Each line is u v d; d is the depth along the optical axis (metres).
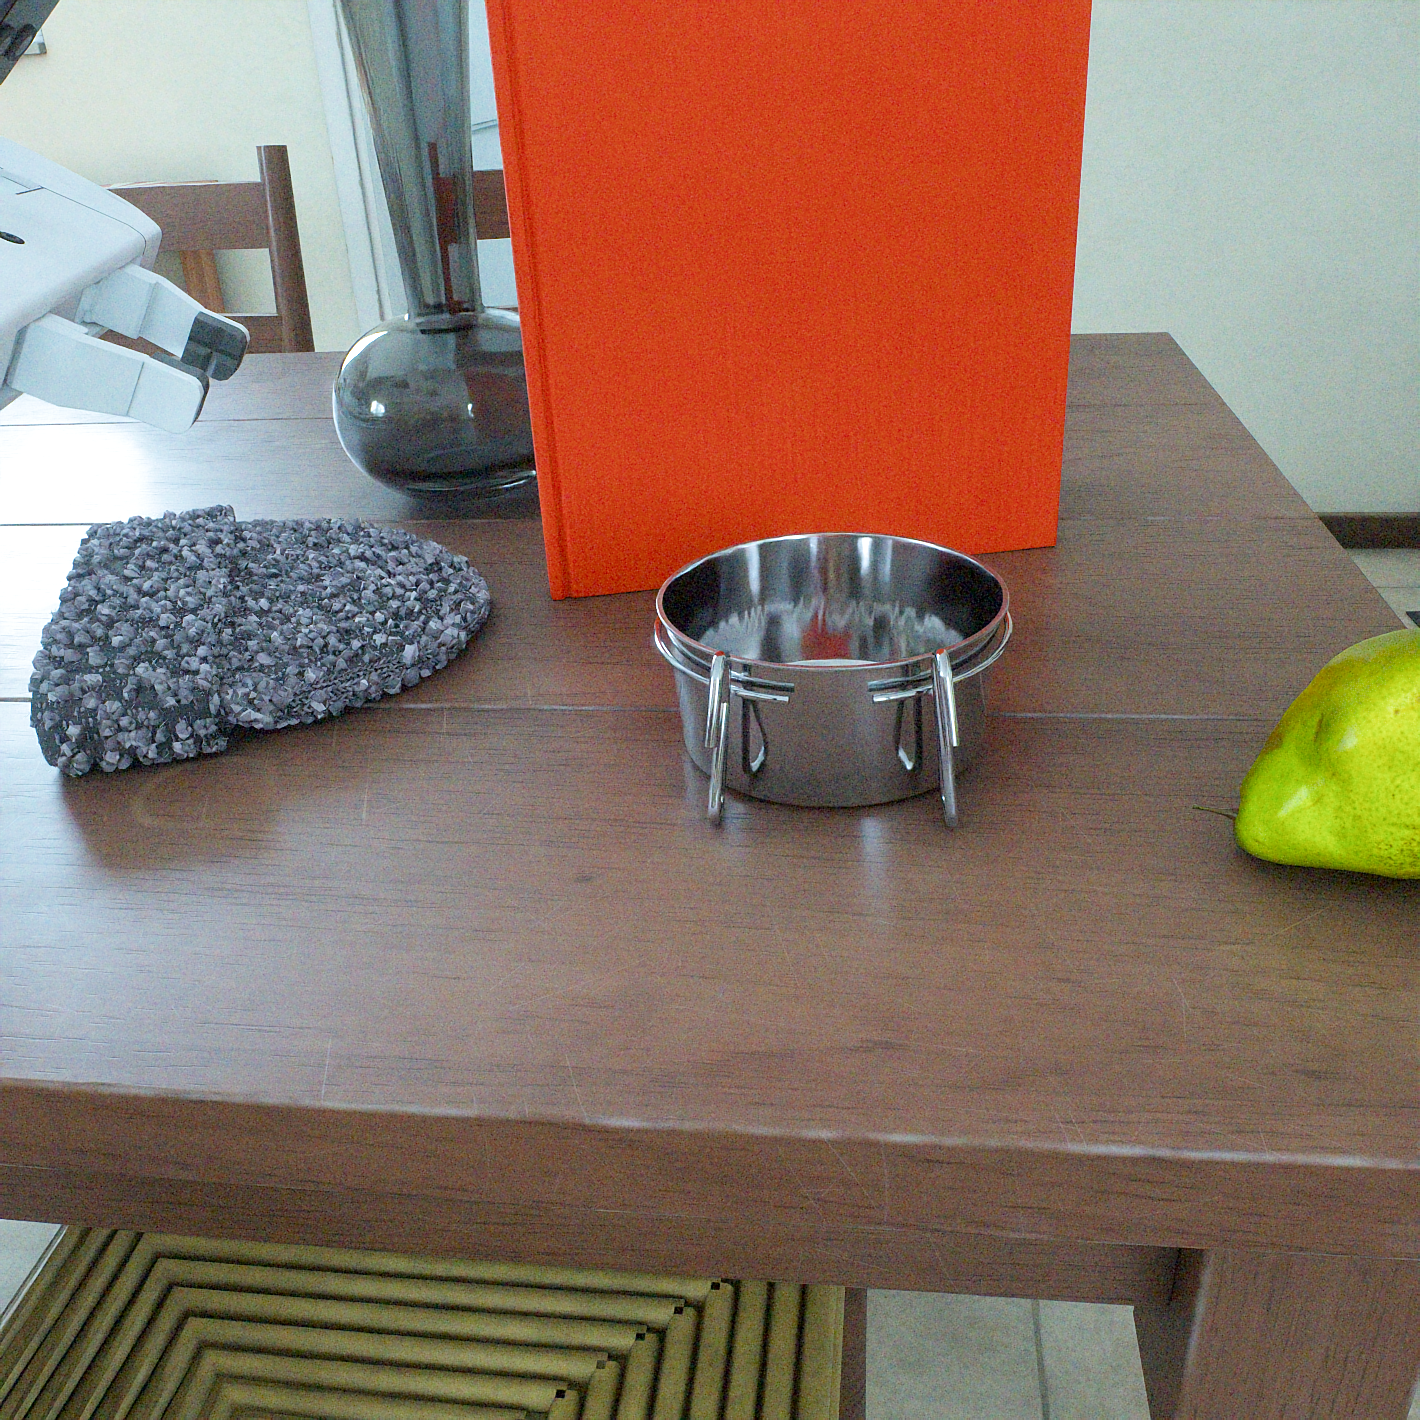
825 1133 0.313
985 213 0.561
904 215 0.556
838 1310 0.625
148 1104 0.338
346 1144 0.335
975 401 0.598
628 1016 0.353
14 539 0.728
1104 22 2.235
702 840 0.427
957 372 0.591
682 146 0.530
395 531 0.655
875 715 0.418
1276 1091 0.316
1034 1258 0.411
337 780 0.473
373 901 0.406
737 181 0.540
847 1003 0.353
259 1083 0.337
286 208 1.249
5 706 0.541
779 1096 0.324
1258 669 0.512
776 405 0.584
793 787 0.435
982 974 0.361
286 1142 0.338
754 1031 0.345
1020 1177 0.311
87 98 2.508
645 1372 0.586
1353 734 0.359
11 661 0.581
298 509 0.747
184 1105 0.336
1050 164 0.556
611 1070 0.335
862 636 0.524
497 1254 0.443
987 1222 0.319
